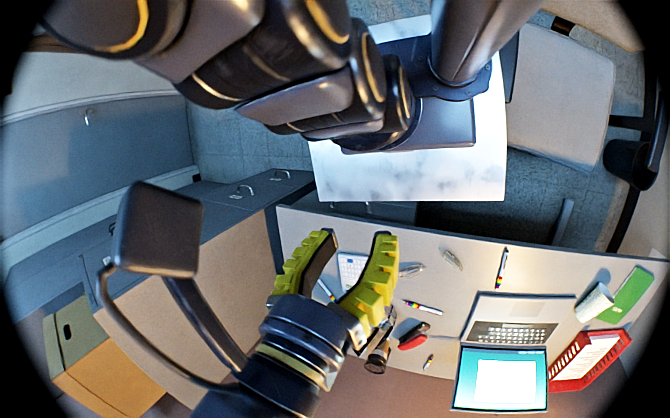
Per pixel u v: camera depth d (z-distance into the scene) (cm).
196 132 184.6
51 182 73.8
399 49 20.4
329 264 66.1
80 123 89.2
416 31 32.6
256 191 106.6
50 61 49.1
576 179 73.1
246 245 78.5
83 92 81.8
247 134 156.4
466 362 47.8
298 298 10.3
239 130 158.7
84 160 98.1
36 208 62.9
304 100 8.5
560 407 32.8
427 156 40.9
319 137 16.0
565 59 35.0
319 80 7.4
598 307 26.3
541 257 37.5
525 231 95.9
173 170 180.2
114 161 123.1
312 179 123.9
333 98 8.6
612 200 62.3
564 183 77.5
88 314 36.1
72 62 65.4
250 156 162.6
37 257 54.0
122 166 130.7
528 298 40.4
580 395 31.6
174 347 47.8
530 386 33.3
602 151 60.2
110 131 114.9
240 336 76.8
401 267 55.6
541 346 40.9
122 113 121.3
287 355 8.0
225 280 69.3
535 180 85.8
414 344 56.3
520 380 36.3
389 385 66.9
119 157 126.8
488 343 49.6
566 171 75.3
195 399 51.2
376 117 11.2
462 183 39.5
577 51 31.6
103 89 96.2
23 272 39.2
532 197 89.1
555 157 48.0
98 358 28.1
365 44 8.9
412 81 21.3
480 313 47.9
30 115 48.4
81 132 91.6
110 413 24.4
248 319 81.5
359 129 13.7
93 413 27.7
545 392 29.4
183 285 5.1
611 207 63.4
